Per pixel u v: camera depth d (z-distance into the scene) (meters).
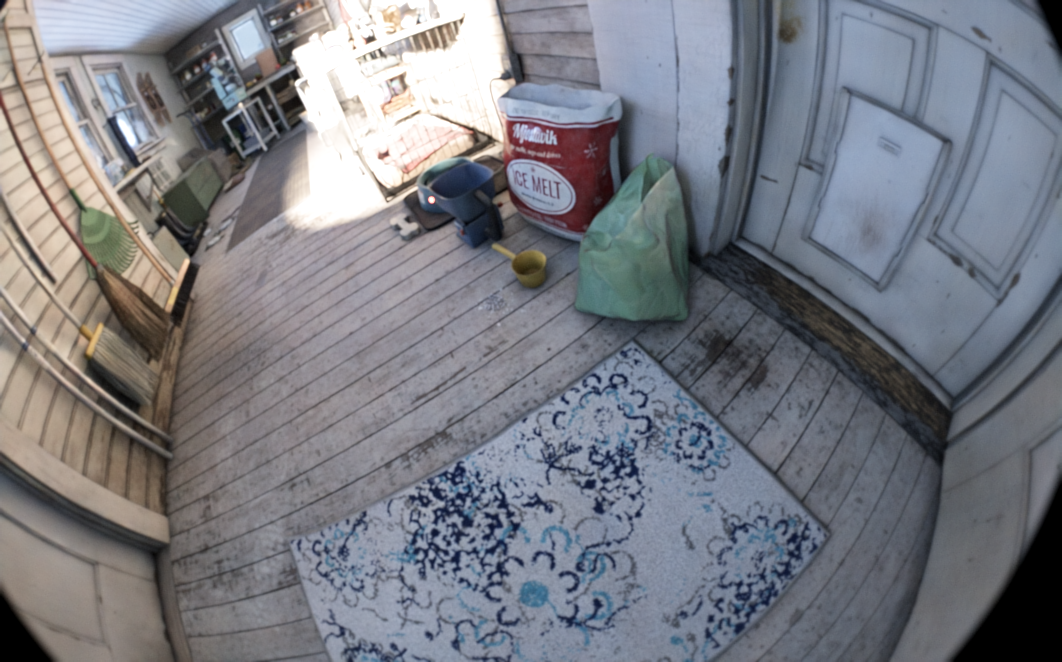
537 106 0.765
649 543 0.405
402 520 0.523
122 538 0.322
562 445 0.574
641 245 0.586
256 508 0.565
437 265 1.043
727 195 0.661
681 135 0.660
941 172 0.225
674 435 0.527
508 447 0.596
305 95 2.723
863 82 0.317
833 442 0.391
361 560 0.466
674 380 0.602
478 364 0.759
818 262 0.595
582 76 0.858
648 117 0.723
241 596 0.384
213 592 0.375
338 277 1.136
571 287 0.852
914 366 0.369
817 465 0.380
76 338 0.503
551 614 0.355
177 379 0.965
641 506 0.456
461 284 0.958
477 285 0.939
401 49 2.027
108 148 1.372
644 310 0.614
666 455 0.506
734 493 0.413
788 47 0.418
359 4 0.999
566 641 0.313
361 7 1.012
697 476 0.460
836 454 0.373
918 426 0.289
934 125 0.212
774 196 0.642
